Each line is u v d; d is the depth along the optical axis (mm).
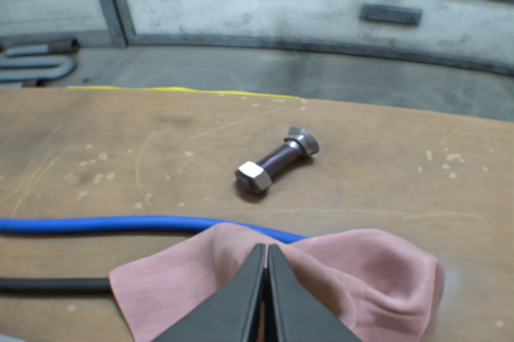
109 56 1856
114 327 231
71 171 301
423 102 1671
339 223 278
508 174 306
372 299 205
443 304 244
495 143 326
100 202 284
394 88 1720
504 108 1674
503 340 230
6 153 312
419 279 201
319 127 331
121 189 291
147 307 231
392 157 313
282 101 348
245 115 338
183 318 90
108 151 313
